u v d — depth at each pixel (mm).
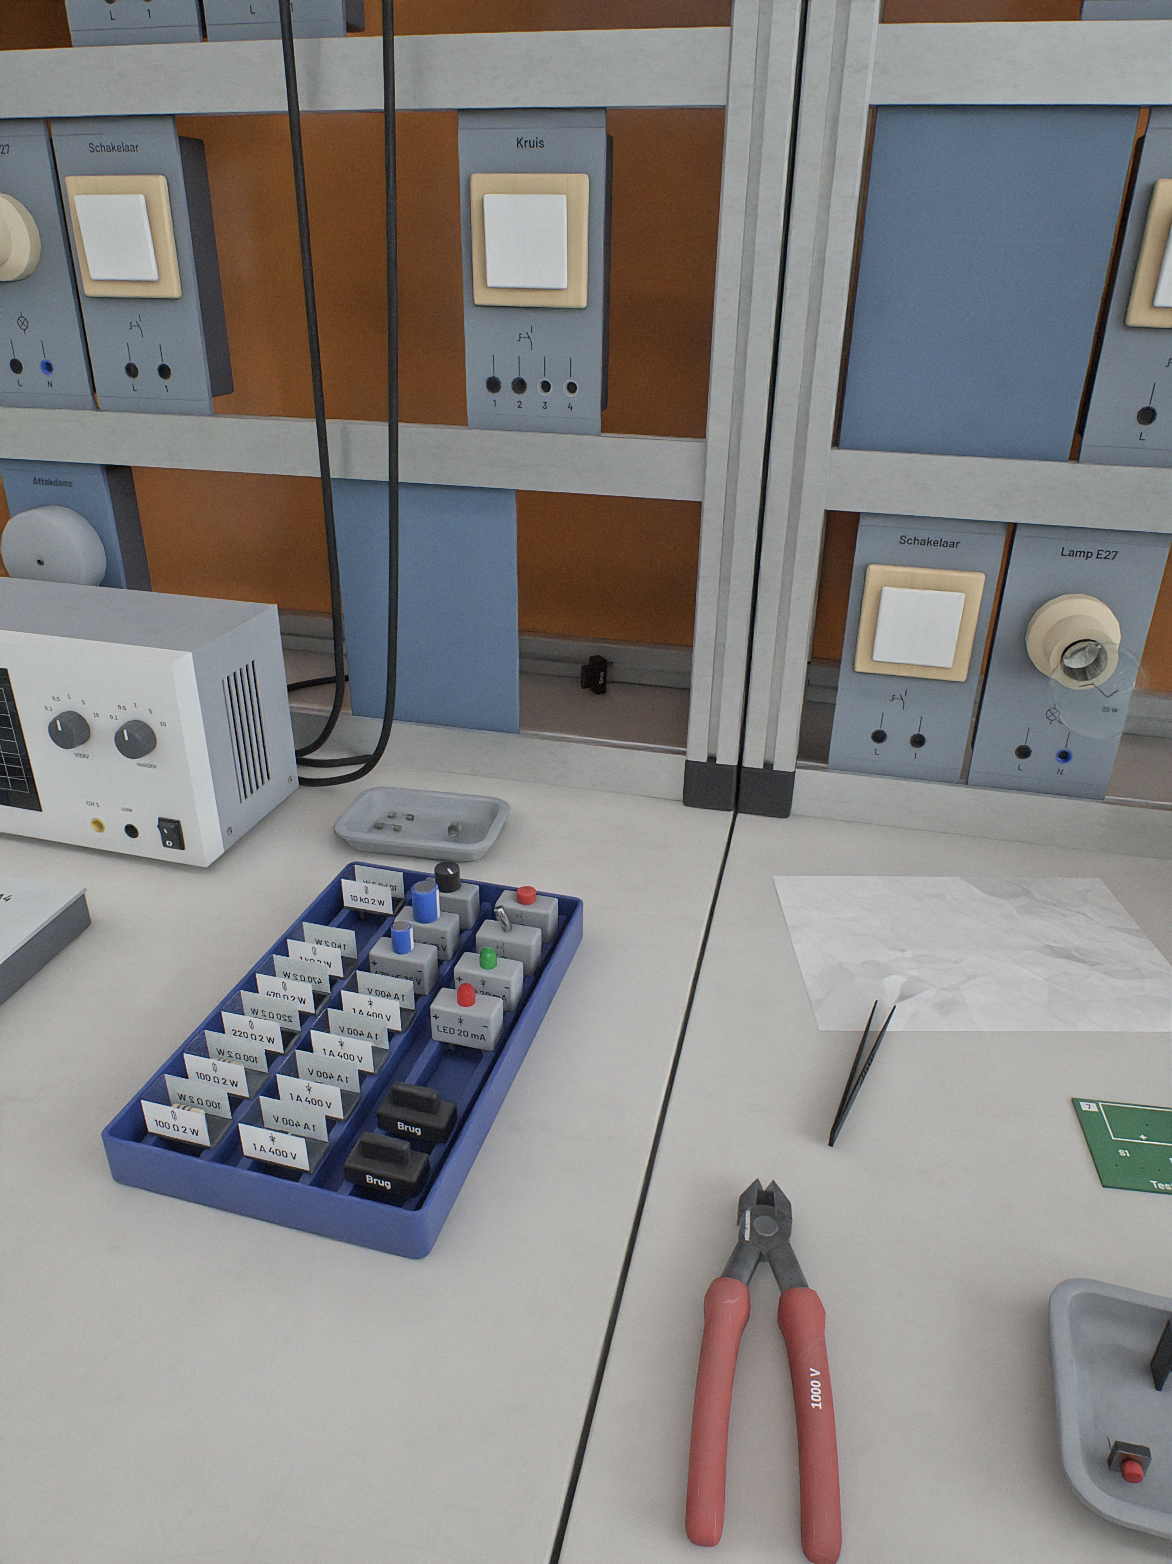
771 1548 364
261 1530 366
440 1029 567
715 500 737
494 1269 463
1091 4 585
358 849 776
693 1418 393
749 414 707
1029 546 719
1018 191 631
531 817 830
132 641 709
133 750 694
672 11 837
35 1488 377
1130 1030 612
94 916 700
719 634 789
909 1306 450
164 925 692
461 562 820
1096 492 687
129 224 748
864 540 743
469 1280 458
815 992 640
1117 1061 588
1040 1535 368
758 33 620
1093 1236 483
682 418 974
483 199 687
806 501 723
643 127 878
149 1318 439
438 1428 400
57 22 946
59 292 799
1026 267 648
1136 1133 538
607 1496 379
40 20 949
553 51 649
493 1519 371
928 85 613
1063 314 654
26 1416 401
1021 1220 490
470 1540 365
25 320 815
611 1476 385
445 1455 391
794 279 665
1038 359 668
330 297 999
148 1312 441
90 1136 528
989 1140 535
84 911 678
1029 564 724
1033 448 691
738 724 807
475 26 873
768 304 675
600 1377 439
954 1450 395
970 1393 415
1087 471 683
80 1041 591
